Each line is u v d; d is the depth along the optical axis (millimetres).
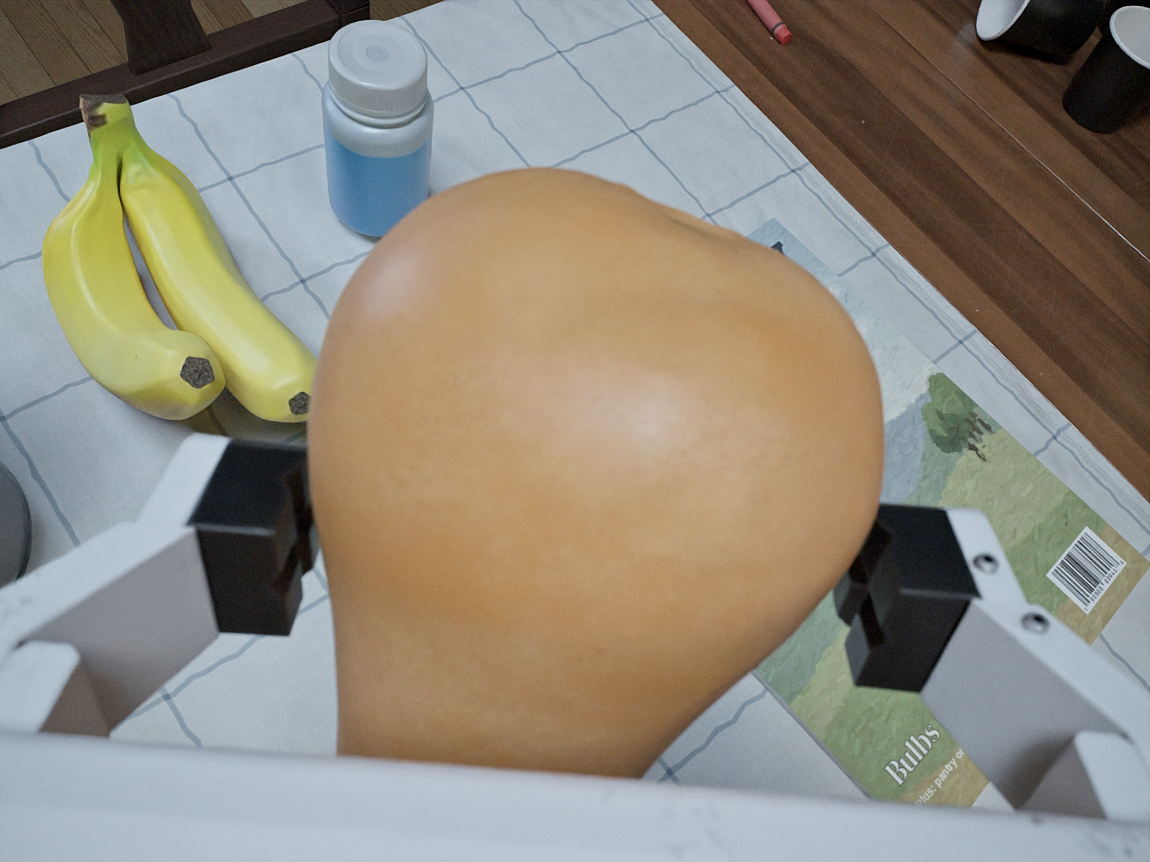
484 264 86
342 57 390
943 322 527
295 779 67
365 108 396
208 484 102
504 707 93
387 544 88
